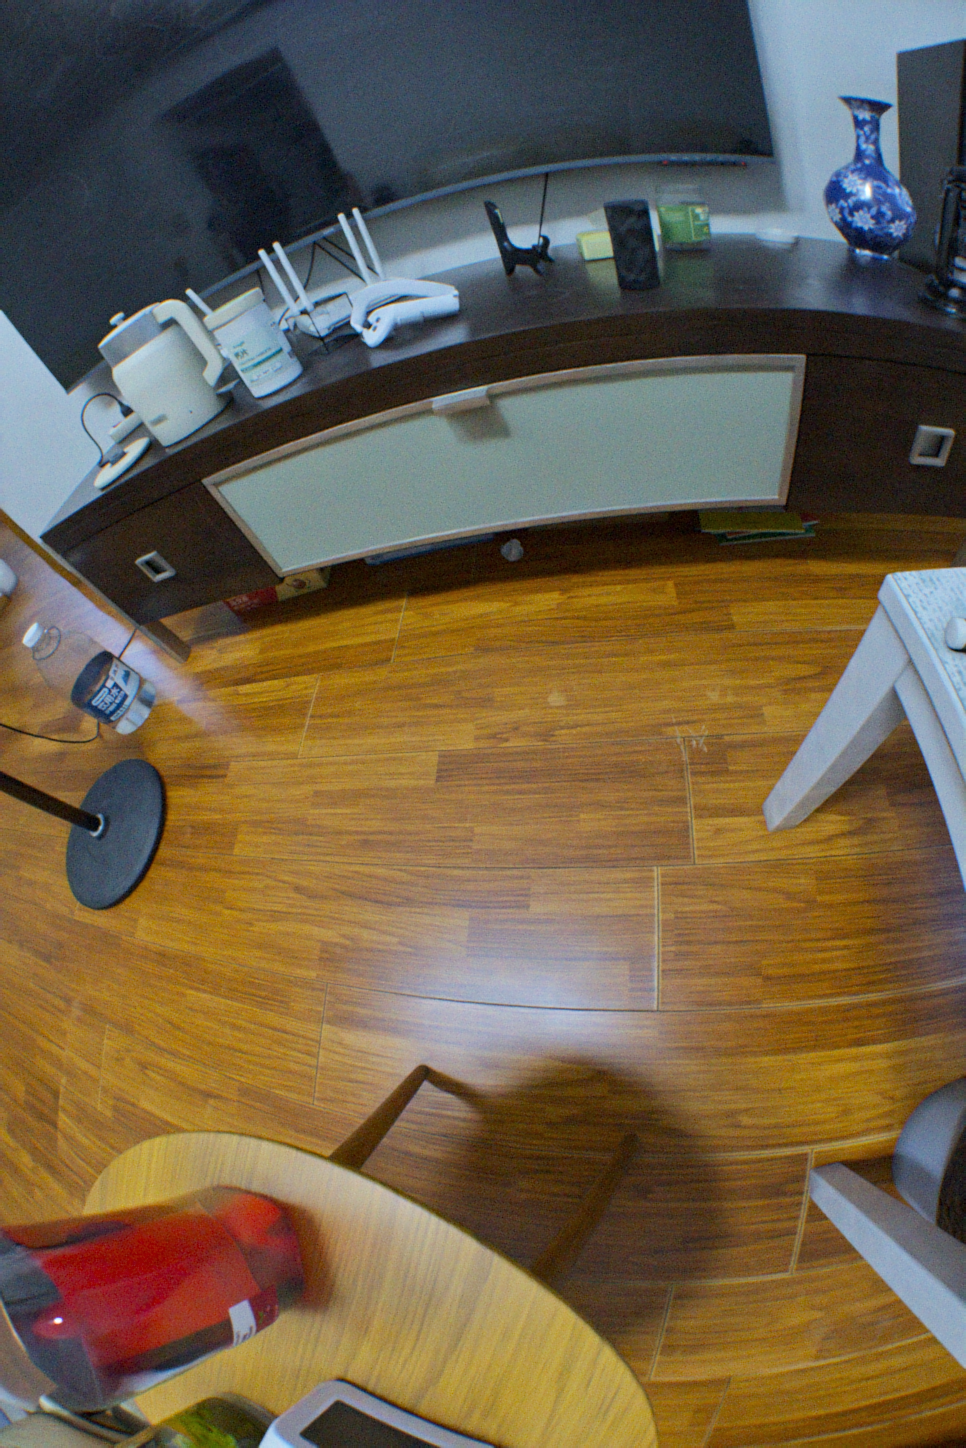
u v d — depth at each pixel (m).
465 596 0.971
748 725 0.691
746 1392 0.231
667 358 0.463
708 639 0.774
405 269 0.799
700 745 0.701
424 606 0.991
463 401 0.531
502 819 0.741
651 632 0.811
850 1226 0.263
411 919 0.709
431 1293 0.152
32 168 0.292
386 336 0.543
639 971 0.590
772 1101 0.463
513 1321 0.137
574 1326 0.130
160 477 0.650
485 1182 0.510
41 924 0.939
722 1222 0.404
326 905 0.757
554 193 0.616
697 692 0.739
